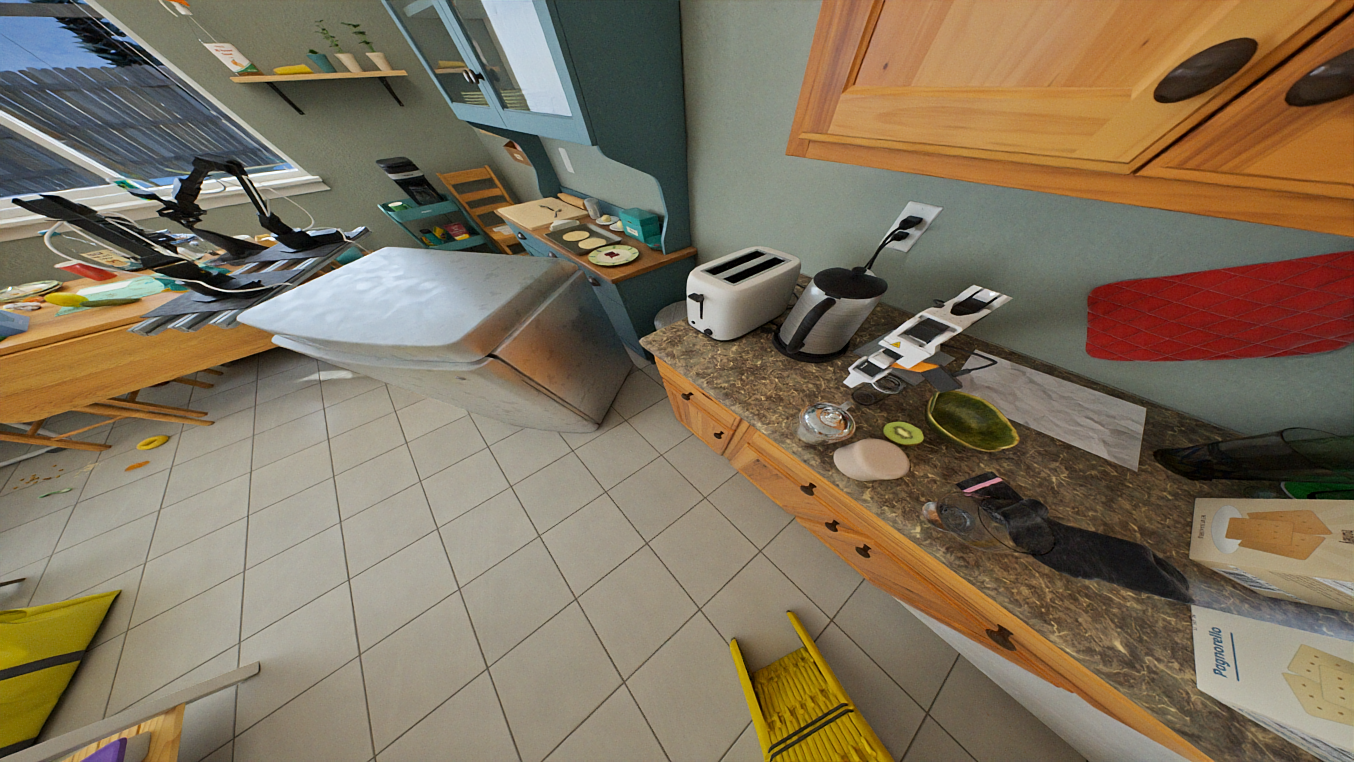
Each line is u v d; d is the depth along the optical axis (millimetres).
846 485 435
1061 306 509
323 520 1183
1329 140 170
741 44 557
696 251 1134
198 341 1213
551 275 853
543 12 494
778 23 498
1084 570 348
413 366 682
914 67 262
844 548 812
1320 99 155
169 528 1180
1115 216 401
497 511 1186
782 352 621
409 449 1397
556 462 1325
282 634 943
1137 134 209
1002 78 235
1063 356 559
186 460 1393
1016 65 226
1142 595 336
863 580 994
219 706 838
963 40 235
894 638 892
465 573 1043
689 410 944
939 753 743
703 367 608
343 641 927
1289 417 422
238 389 1703
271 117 1449
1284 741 263
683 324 710
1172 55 184
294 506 1226
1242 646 284
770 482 869
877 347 619
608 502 1196
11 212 1287
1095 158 228
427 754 768
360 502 1229
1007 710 788
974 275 565
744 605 957
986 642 508
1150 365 484
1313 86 154
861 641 889
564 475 1281
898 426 467
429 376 724
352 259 1827
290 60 1367
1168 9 177
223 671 888
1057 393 534
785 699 710
